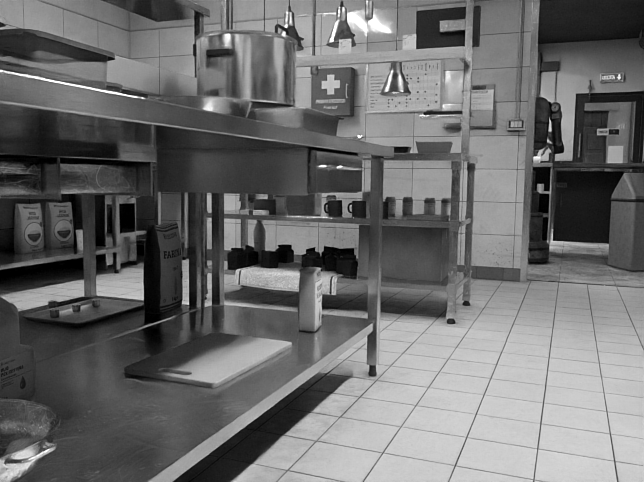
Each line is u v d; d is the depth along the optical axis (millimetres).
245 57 2100
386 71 4978
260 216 3680
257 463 1665
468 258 3782
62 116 894
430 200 3704
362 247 3586
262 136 1362
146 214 5944
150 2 2395
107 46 5574
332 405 2100
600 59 9635
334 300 3922
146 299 2557
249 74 2107
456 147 4834
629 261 5383
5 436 1176
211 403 1490
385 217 3544
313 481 1570
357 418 1989
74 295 3956
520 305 3847
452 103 4818
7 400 1196
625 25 8684
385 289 4337
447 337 3033
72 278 4606
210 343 1971
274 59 2138
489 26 4669
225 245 5658
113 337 2182
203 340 2006
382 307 3723
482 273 4843
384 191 5074
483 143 4758
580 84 9768
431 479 1590
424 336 3046
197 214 2645
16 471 987
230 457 1698
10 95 750
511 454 1742
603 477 1614
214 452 1727
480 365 2580
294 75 2244
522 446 1800
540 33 9224
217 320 2355
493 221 4781
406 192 5008
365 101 5056
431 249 3461
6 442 1167
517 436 1866
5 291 4057
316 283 2185
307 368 1778
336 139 1789
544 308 3763
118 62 2110
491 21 4661
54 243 4701
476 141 4775
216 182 1836
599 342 2980
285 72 2179
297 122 1681
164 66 5730
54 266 5121
